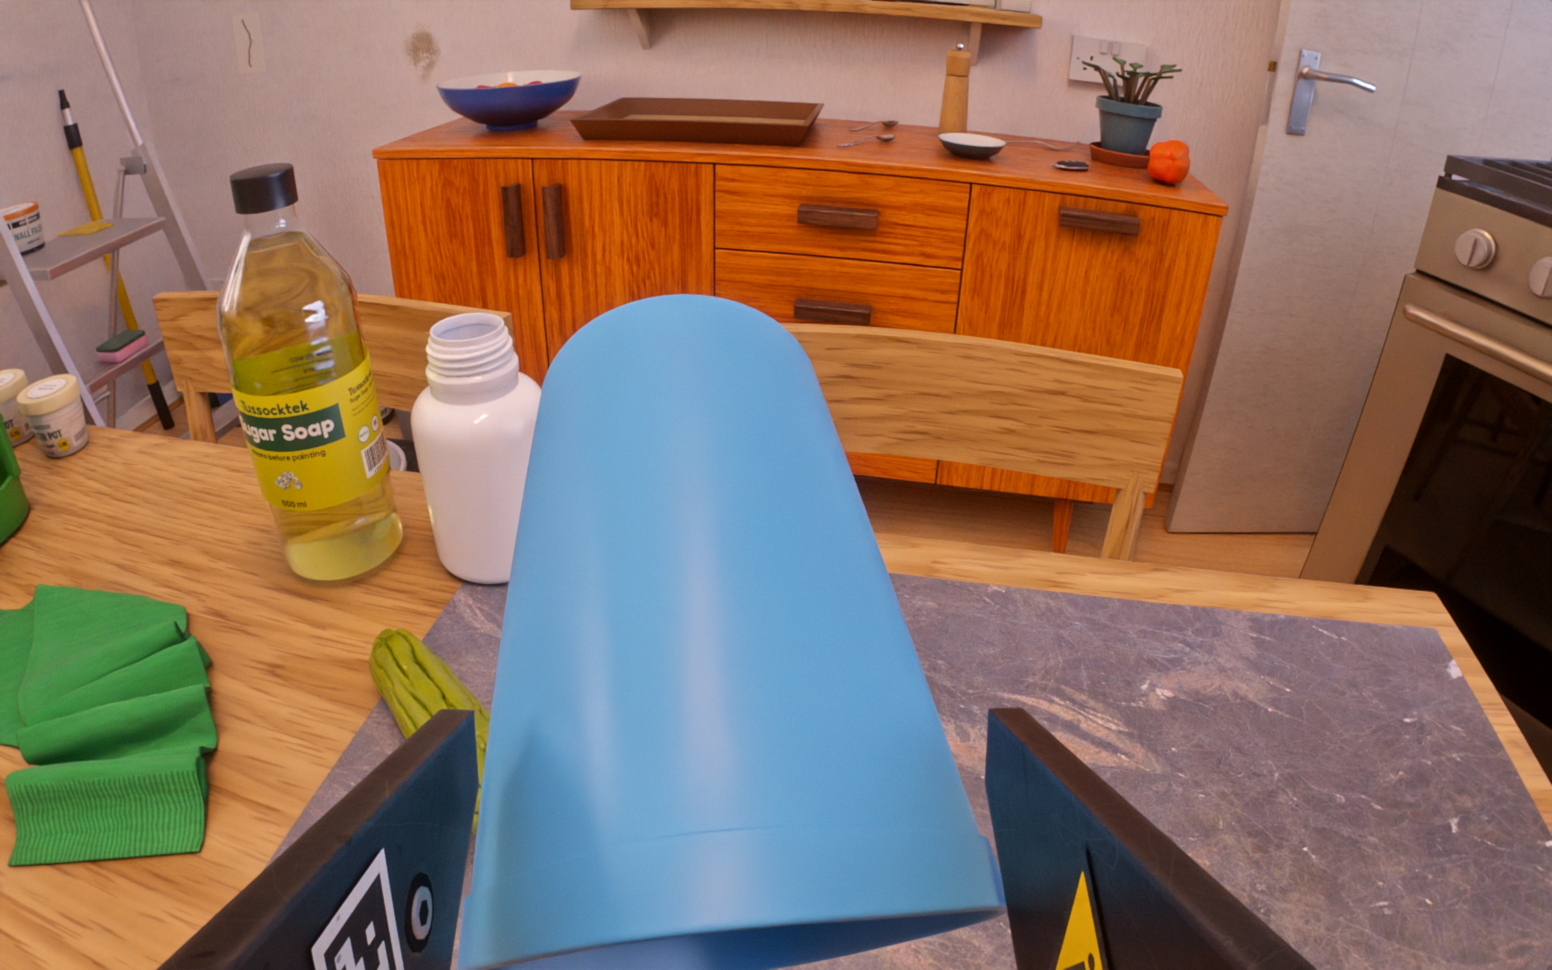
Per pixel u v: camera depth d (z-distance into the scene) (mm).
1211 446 1722
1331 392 1653
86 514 507
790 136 1416
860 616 114
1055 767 85
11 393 562
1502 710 383
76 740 320
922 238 1394
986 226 1364
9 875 276
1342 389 1649
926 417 699
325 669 405
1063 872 78
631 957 126
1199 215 1284
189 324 758
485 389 422
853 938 128
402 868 76
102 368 1445
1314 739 375
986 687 412
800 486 122
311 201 2039
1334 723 383
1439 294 1006
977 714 397
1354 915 290
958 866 96
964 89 1524
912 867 91
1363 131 1375
